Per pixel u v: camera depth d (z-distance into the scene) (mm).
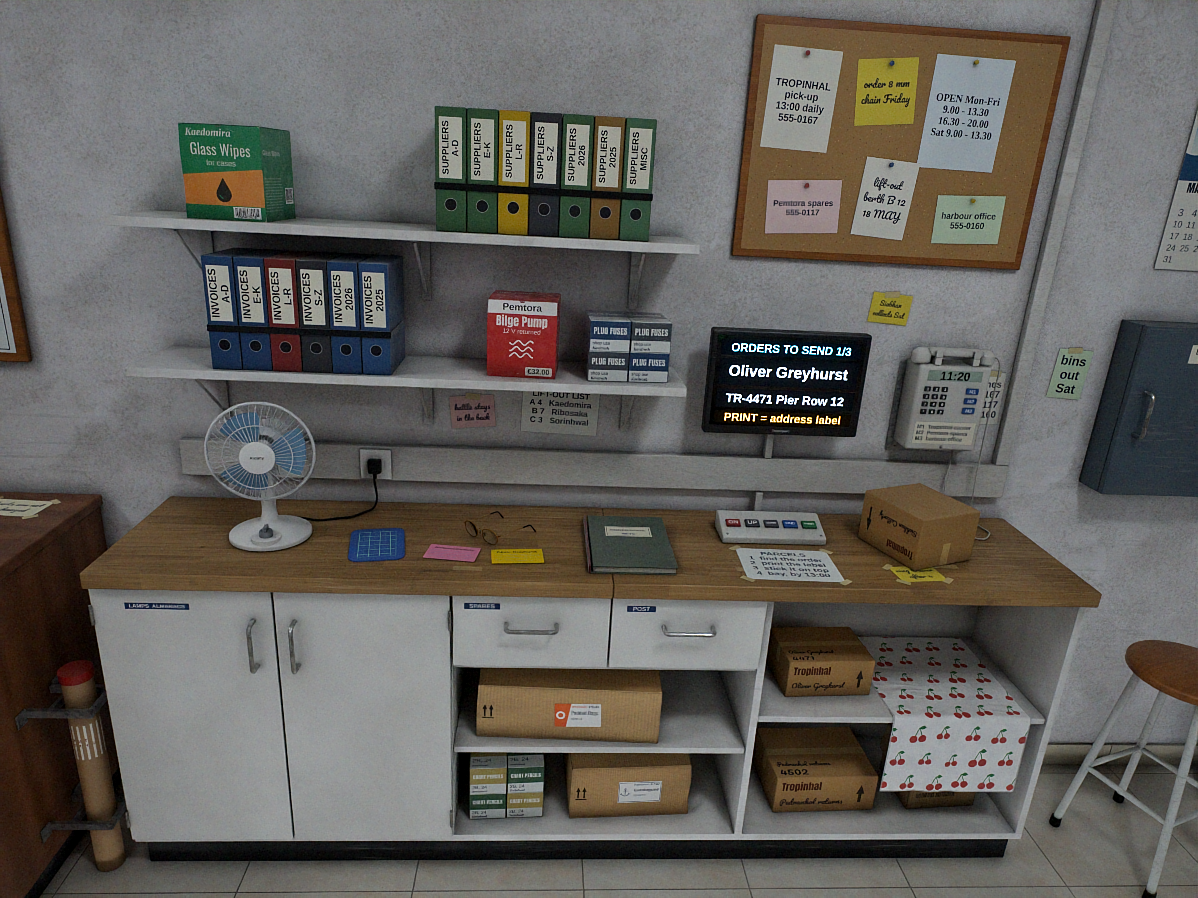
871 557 2088
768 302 2151
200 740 1976
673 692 2323
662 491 2316
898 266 2139
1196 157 2084
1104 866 2313
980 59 1965
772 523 2159
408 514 2189
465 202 1801
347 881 2128
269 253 1911
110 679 1906
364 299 1861
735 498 2336
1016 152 2043
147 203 1982
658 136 1998
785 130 1994
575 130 1764
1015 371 2236
